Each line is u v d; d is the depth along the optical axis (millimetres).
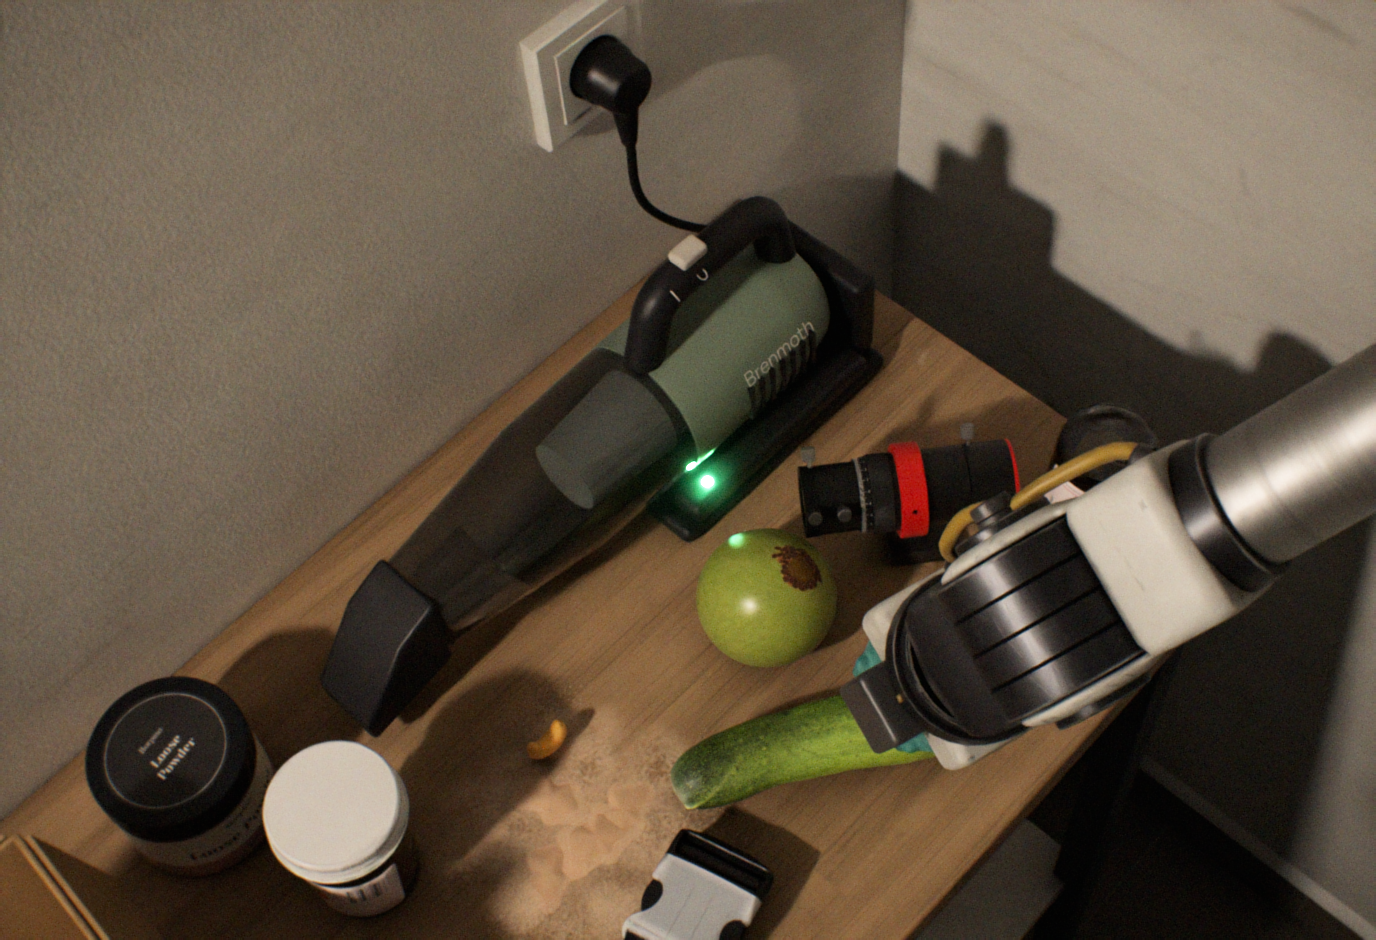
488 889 988
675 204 1206
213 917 985
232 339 945
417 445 1139
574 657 1066
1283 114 1086
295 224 931
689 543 1105
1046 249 1355
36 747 1015
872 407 1154
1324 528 553
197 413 958
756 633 1000
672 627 1074
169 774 953
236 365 960
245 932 980
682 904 947
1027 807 1007
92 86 775
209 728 967
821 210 1370
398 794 915
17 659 958
